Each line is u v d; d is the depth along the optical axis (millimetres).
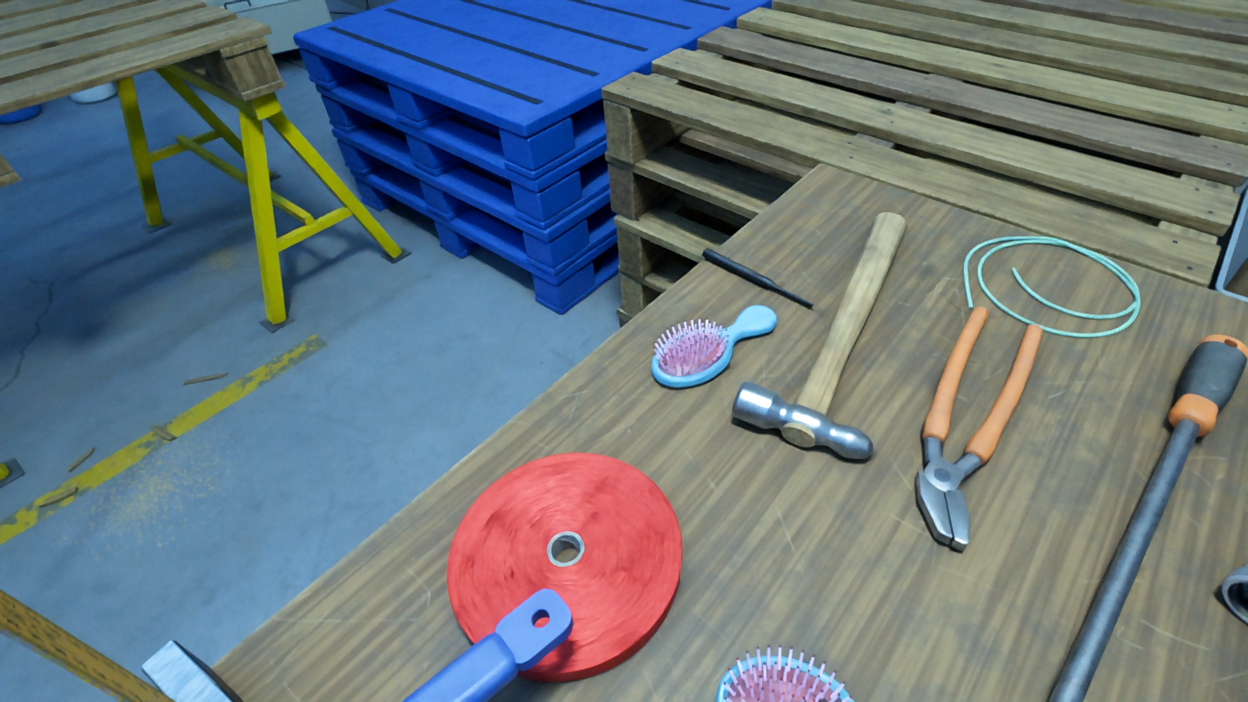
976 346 561
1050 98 1209
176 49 1374
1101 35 1374
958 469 456
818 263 650
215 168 2545
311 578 1316
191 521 1419
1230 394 488
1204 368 500
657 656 384
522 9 2049
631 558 411
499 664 317
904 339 569
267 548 1367
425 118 1786
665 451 490
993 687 368
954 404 515
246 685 380
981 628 391
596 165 1869
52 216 2323
